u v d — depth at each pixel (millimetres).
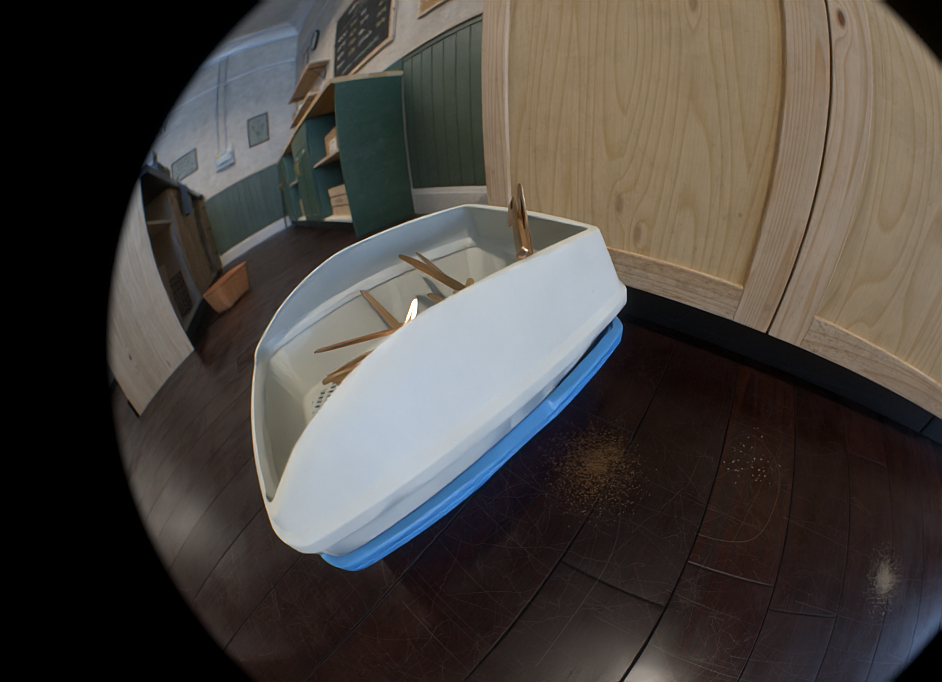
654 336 545
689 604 198
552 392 301
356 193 1058
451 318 187
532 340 238
